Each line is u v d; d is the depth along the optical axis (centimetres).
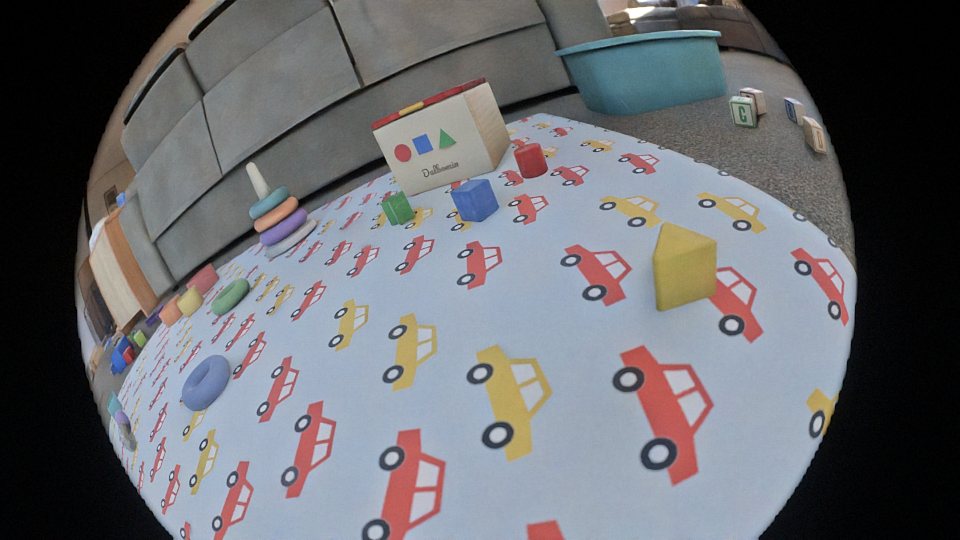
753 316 13.7
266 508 15.1
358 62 85.5
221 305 47.4
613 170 34.7
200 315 57.7
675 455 10.7
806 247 14.1
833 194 15.8
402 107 94.1
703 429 10.9
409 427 17.8
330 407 21.4
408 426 17.9
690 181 26.5
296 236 63.3
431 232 39.7
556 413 15.2
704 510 8.0
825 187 17.2
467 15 80.5
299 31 80.5
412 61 85.6
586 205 30.9
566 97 96.2
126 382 50.1
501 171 49.4
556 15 78.7
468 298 26.0
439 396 19.0
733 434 9.8
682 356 14.5
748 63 90.4
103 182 279.6
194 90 83.3
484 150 48.7
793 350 10.6
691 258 15.1
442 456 15.5
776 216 17.8
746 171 25.6
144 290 119.0
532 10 79.2
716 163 29.1
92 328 231.6
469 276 28.5
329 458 17.6
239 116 88.9
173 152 91.8
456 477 14.2
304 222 67.7
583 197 32.5
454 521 12.2
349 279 38.0
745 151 28.8
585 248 25.3
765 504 6.1
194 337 47.9
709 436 10.5
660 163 31.7
